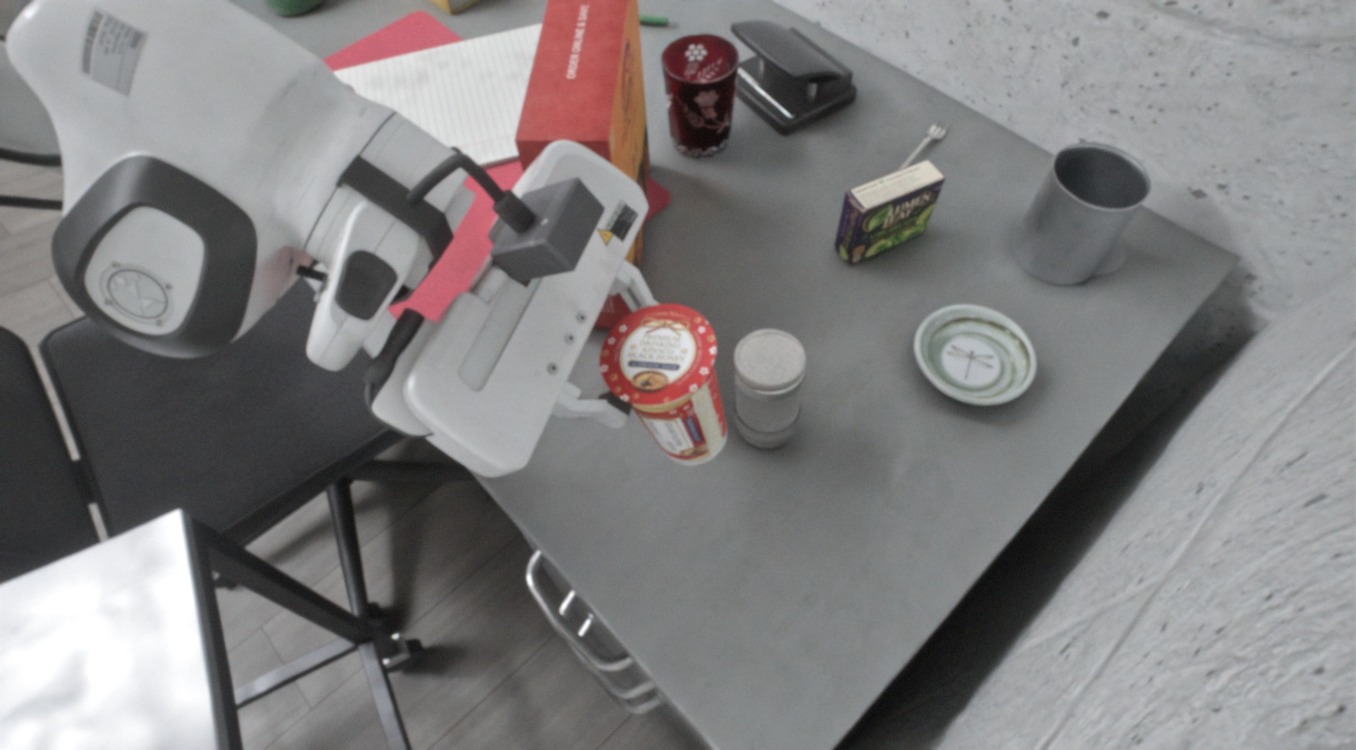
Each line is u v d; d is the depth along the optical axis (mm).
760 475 572
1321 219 618
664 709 1002
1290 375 473
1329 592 236
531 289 406
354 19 925
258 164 334
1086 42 658
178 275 343
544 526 557
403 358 371
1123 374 607
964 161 746
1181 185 673
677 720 934
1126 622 358
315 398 951
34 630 614
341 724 1162
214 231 337
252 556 769
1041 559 809
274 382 974
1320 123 583
